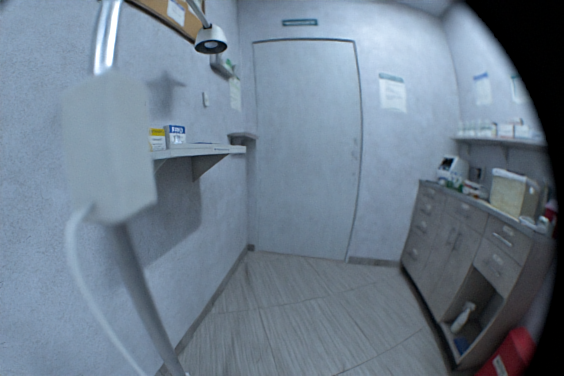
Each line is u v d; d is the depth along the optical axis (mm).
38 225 289
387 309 1008
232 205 1443
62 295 349
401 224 1288
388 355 692
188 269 947
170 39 518
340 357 782
